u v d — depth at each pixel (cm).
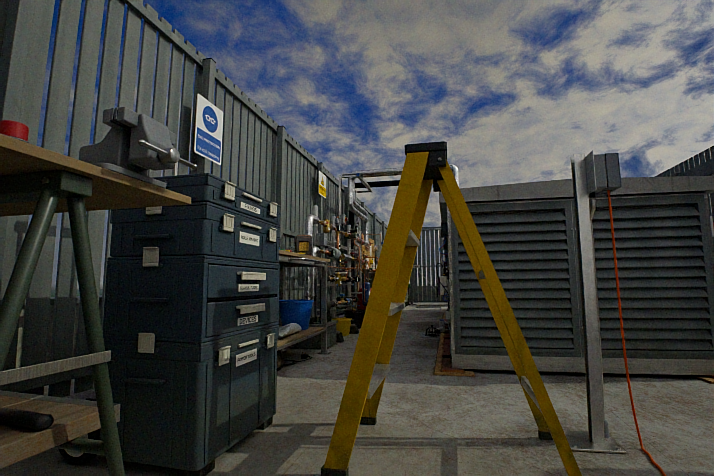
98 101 183.7
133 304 122.2
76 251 67.4
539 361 240.9
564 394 198.1
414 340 394.0
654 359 226.5
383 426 157.3
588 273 142.6
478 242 119.7
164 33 225.6
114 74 192.7
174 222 122.2
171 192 85.3
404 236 122.4
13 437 65.2
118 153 73.9
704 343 222.1
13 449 63.2
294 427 156.5
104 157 74.5
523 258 249.2
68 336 164.7
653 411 168.3
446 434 148.2
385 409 178.8
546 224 250.9
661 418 159.3
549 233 250.0
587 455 127.2
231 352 131.3
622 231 240.1
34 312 150.8
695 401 180.1
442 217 320.8
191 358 115.3
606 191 145.2
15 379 54.9
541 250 250.9
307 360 294.3
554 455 128.0
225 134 292.8
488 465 122.0
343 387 217.4
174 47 237.8
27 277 57.8
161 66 226.3
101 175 67.5
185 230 121.0
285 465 123.2
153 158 73.7
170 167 78.3
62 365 62.2
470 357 250.5
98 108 183.3
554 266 244.5
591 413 136.8
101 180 69.7
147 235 121.7
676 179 230.7
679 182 230.2
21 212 100.0
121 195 81.8
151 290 121.3
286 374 248.9
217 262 124.7
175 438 113.4
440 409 178.0
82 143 174.4
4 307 55.3
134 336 120.9
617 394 195.7
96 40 182.3
